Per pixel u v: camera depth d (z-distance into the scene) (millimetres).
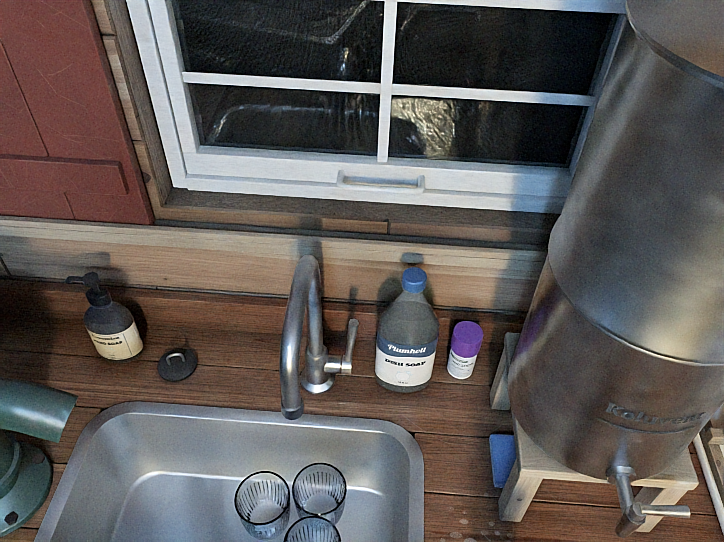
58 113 729
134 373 950
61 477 830
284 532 944
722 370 530
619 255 490
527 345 675
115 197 818
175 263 937
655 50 400
